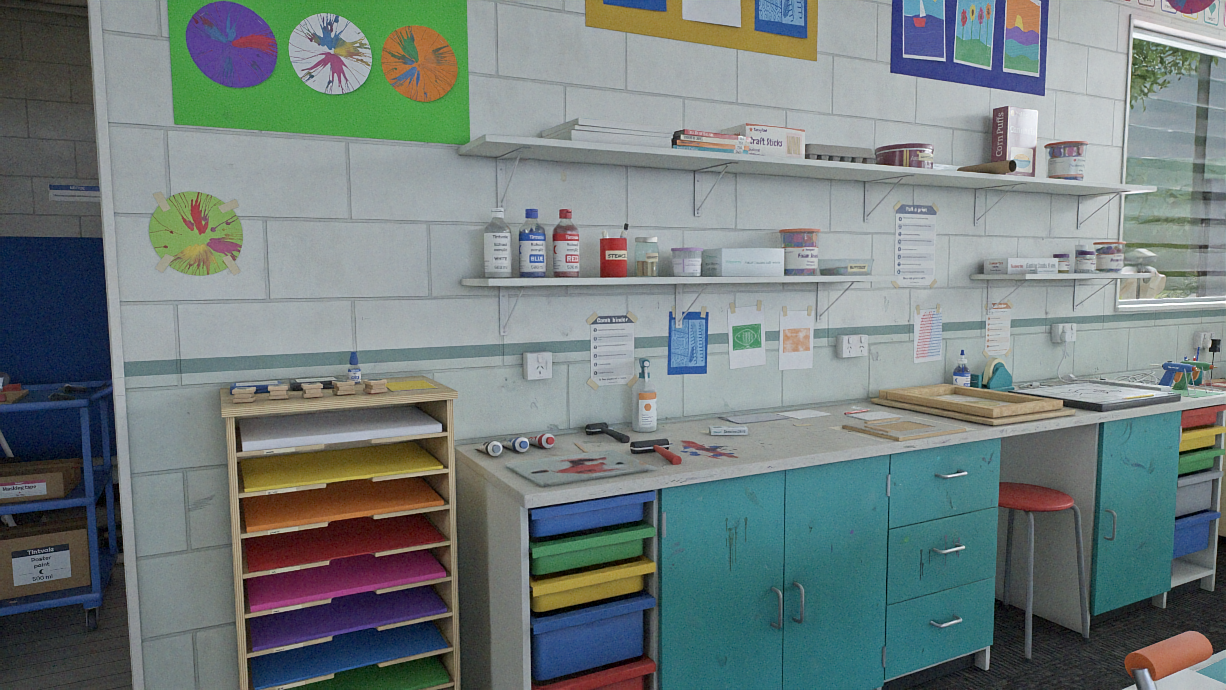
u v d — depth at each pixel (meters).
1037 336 3.272
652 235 2.395
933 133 2.905
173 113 1.796
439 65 2.056
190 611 1.893
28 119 4.114
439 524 1.931
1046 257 3.259
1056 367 3.346
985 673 2.455
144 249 1.791
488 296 2.172
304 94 1.917
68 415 4.035
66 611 2.959
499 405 2.212
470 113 2.109
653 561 1.873
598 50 2.265
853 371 2.816
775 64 2.554
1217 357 3.929
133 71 1.755
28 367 3.942
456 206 2.112
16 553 2.765
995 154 2.977
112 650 2.646
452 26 2.067
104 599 3.068
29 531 2.833
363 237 2.008
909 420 2.416
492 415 2.205
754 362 2.608
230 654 1.942
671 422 2.479
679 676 1.910
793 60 2.586
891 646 2.243
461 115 2.096
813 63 2.624
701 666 1.938
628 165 2.324
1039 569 2.851
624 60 2.305
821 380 2.750
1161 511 2.828
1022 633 2.725
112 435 4.130
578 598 1.797
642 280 2.117
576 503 1.749
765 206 2.580
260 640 1.698
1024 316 3.224
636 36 2.317
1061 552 2.772
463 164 2.111
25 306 3.917
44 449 4.000
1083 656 2.559
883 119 2.786
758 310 2.598
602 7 2.258
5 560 2.751
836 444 2.140
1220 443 3.020
